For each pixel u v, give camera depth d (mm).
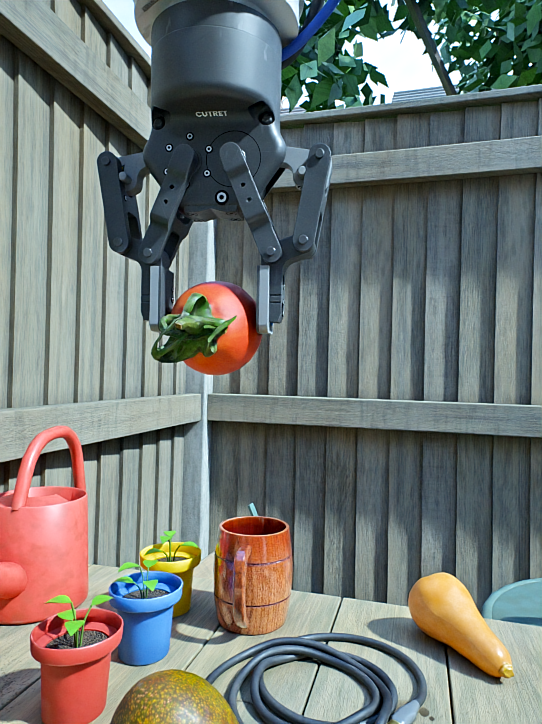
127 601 505
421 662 534
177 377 1431
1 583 550
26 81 882
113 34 1118
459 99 1354
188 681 363
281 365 1487
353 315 1441
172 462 1419
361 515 1419
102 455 1100
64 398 989
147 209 1266
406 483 1393
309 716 447
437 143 1387
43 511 603
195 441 1493
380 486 1413
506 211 1340
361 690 485
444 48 6120
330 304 1450
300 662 527
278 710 445
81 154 1025
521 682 507
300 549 1461
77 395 1017
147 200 1266
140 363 1257
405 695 480
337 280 1449
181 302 304
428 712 457
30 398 903
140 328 1253
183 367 1483
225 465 1526
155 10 302
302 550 1460
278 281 303
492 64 5053
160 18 292
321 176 295
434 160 1349
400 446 1397
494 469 1334
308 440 1463
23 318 880
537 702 478
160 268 309
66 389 995
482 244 1357
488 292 1353
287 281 1489
